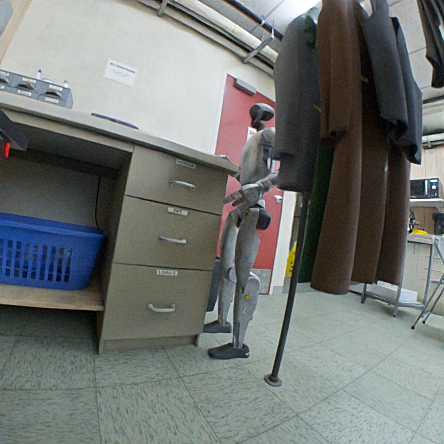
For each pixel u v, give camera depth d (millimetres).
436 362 847
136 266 806
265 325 1305
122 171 1030
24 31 1106
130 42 1429
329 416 560
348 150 433
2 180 1107
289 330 1262
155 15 1508
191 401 602
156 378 687
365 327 1395
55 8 1178
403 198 630
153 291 837
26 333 754
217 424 521
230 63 1841
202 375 744
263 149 1025
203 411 566
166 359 812
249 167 1043
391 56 437
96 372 652
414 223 2093
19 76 953
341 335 1235
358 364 886
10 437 339
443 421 436
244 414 568
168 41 1564
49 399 488
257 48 1685
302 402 631
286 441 469
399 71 441
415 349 1026
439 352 958
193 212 914
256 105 1081
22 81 947
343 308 1862
